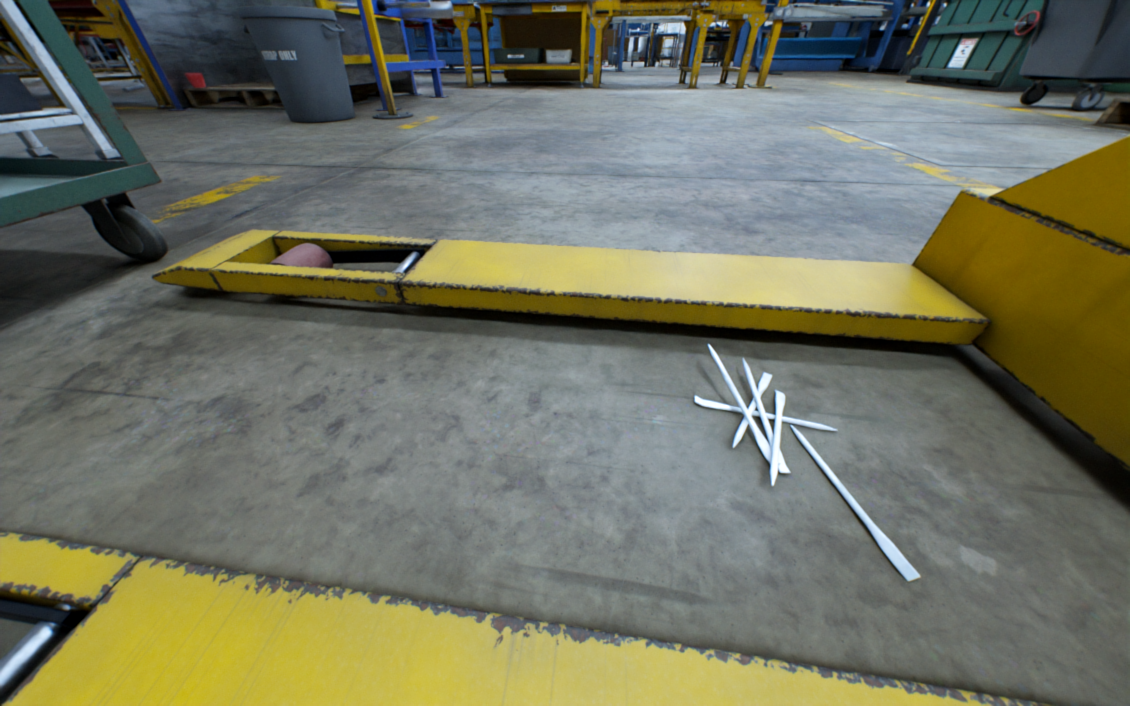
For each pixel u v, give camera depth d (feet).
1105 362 1.176
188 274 1.946
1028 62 8.954
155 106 9.970
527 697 0.634
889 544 1.017
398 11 9.124
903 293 1.688
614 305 1.707
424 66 10.598
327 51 7.046
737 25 15.258
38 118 3.941
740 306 1.624
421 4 8.212
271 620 0.722
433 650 0.685
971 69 13.448
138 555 0.820
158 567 0.798
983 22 13.142
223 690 0.643
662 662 0.670
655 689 0.642
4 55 31.504
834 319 1.600
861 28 25.564
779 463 1.227
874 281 1.778
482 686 0.646
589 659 0.674
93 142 4.001
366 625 0.715
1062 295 1.297
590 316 1.763
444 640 0.697
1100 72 7.859
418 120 7.725
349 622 0.719
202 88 9.170
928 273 1.826
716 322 1.689
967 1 13.802
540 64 14.730
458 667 0.666
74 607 0.775
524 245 2.129
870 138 5.882
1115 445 1.140
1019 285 1.431
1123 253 1.156
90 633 0.707
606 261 1.961
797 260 1.960
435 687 0.645
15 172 2.455
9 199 1.746
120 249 2.419
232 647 0.690
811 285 1.750
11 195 1.751
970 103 9.793
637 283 1.772
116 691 0.643
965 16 13.835
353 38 9.289
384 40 10.551
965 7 13.863
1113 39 7.503
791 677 0.653
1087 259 1.238
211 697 0.636
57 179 2.369
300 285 1.888
